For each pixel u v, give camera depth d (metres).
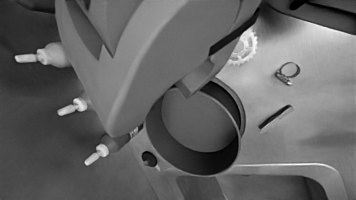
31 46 0.373
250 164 0.350
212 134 0.350
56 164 0.346
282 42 0.245
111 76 0.057
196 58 0.070
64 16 0.079
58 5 0.082
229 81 0.301
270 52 0.256
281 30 0.240
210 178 0.685
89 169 0.398
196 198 0.554
